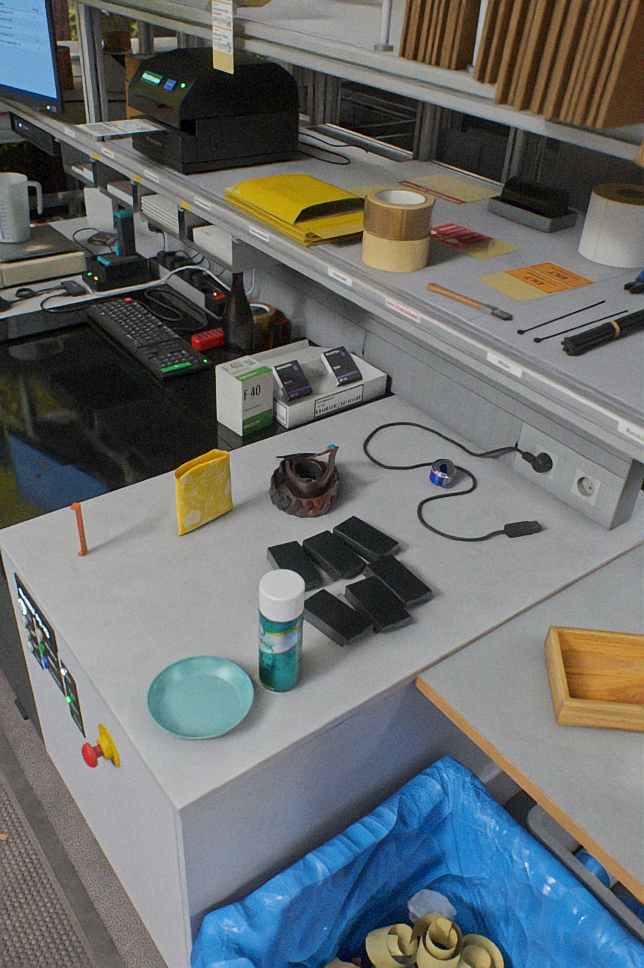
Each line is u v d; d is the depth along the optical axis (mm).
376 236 1284
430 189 1686
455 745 1477
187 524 1456
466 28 984
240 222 1479
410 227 1266
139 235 2718
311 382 1948
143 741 1107
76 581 1354
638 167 1644
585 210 1772
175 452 1681
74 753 1525
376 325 1900
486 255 1383
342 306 1981
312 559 1425
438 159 2572
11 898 1925
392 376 1913
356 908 1367
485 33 923
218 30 1304
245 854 1200
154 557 1413
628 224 1328
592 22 742
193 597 1338
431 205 1272
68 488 1562
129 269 2337
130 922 1902
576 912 1205
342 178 1722
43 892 1938
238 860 1196
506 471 1687
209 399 1864
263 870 1260
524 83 806
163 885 1262
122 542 1441
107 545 1432
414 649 1270
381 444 1746
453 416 1787
